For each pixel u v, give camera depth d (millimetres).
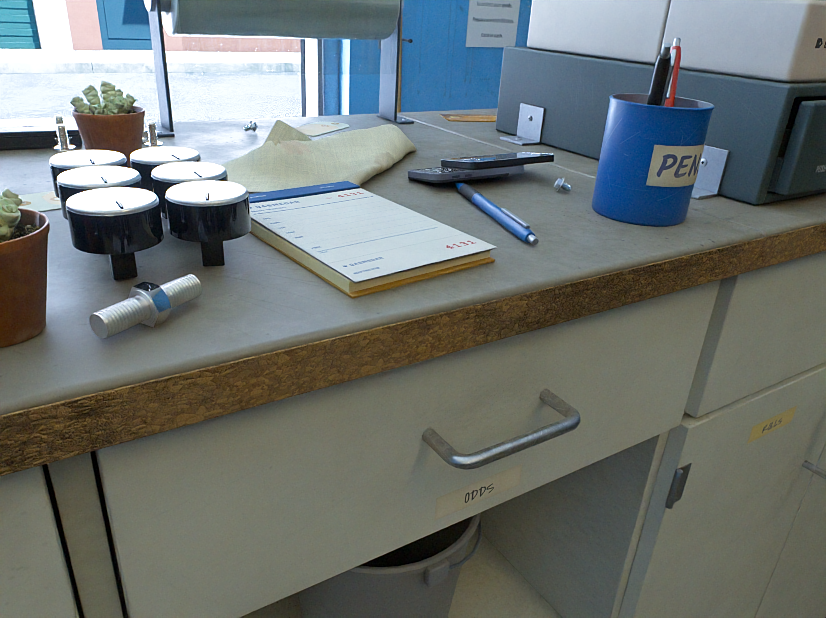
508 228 450
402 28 1986
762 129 531
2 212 261
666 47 416
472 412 413
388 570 572
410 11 1978
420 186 551
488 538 882
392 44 790
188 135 687
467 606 783
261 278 358
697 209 534
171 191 346
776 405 671
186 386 276
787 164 532
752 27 529
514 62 756
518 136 769
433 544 766
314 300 336
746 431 657
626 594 695
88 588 333
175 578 337
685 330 514
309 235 394
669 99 493
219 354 282
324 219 423
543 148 727
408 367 367
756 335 584
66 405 251
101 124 508
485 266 392
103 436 265
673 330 504
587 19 667
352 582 587
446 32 2072
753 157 541
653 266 424
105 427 264
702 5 561
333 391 344
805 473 805
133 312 287
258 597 376
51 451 256
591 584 720
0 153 575
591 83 668
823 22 508
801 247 524
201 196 340
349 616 616
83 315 307
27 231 279
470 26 2107
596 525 695
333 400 347
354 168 566
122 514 305
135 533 313
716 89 557
